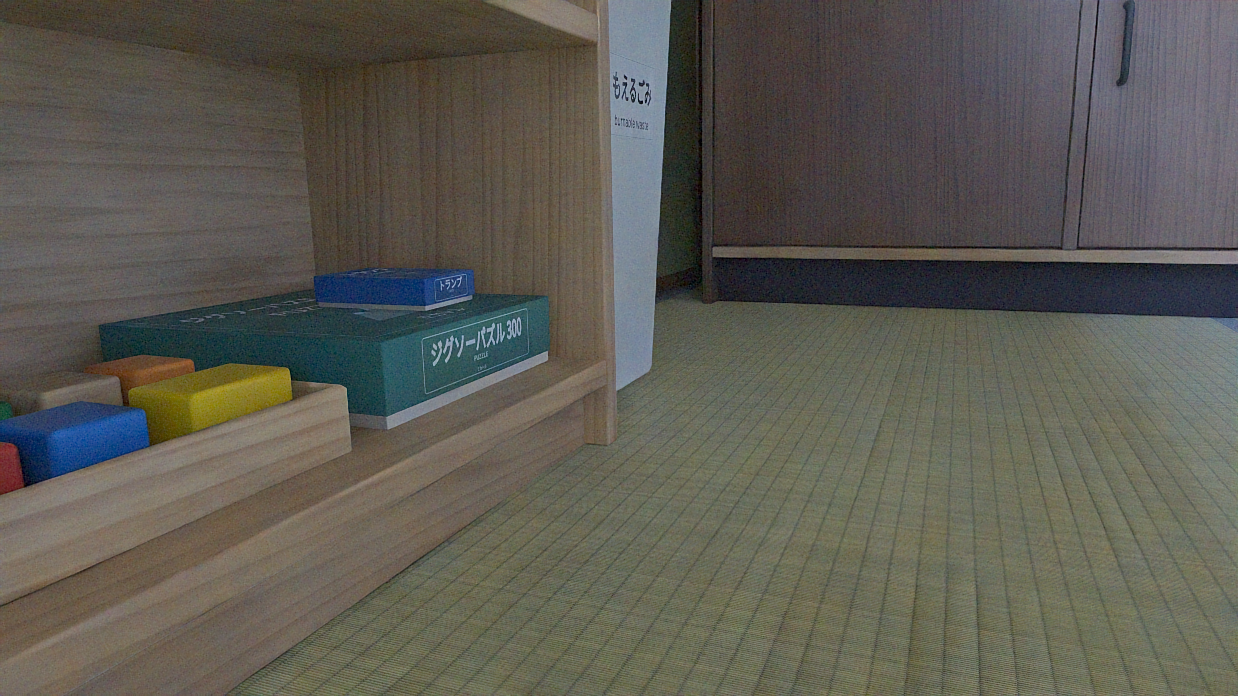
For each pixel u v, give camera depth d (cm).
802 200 134.1
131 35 52.9
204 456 33.9
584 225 62.5
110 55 54.4
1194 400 75.7
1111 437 65.3
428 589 42.5
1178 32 112.2
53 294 51.8
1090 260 120.5
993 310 130.4
